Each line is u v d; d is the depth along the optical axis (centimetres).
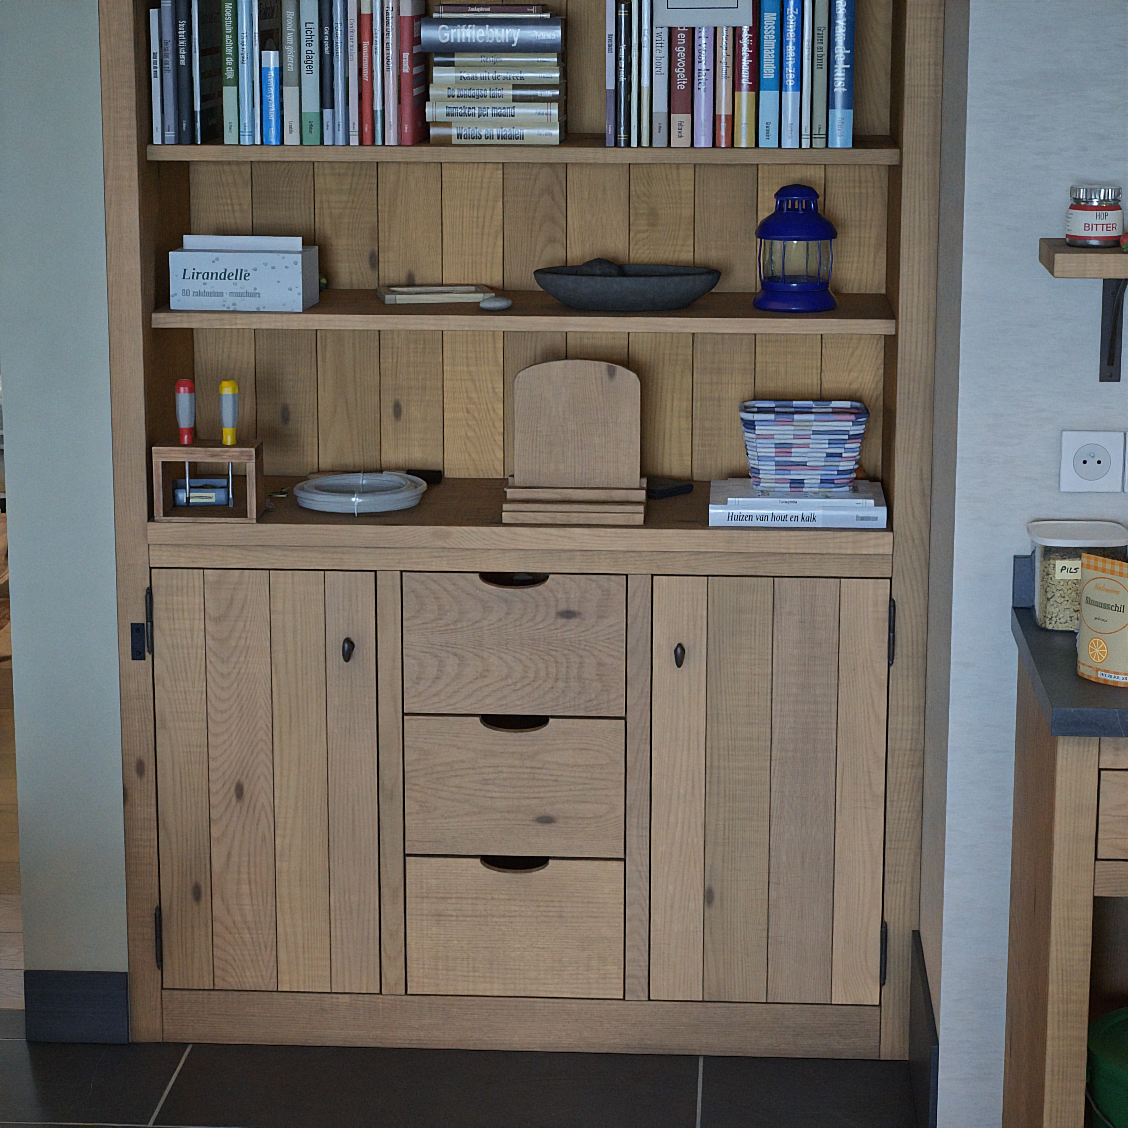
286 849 464.7
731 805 458.6
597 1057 466.7
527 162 446.4
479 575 454.0
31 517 456.0
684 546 449.3
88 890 468.2
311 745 460.8
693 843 460.2
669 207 480.5
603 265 459.4
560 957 465.5
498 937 465.5
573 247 482.9
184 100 450.6
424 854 464.9
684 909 462.6
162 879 467.0
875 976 462.9
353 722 459.6
